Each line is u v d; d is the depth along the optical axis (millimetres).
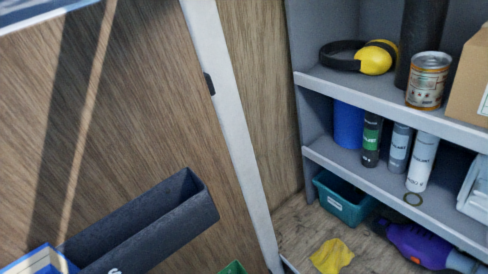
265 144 1037
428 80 570
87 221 494
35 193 423
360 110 886
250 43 775
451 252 865
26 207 424
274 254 1105
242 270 819
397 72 688
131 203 526
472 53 495
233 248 792
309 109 961
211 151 593
